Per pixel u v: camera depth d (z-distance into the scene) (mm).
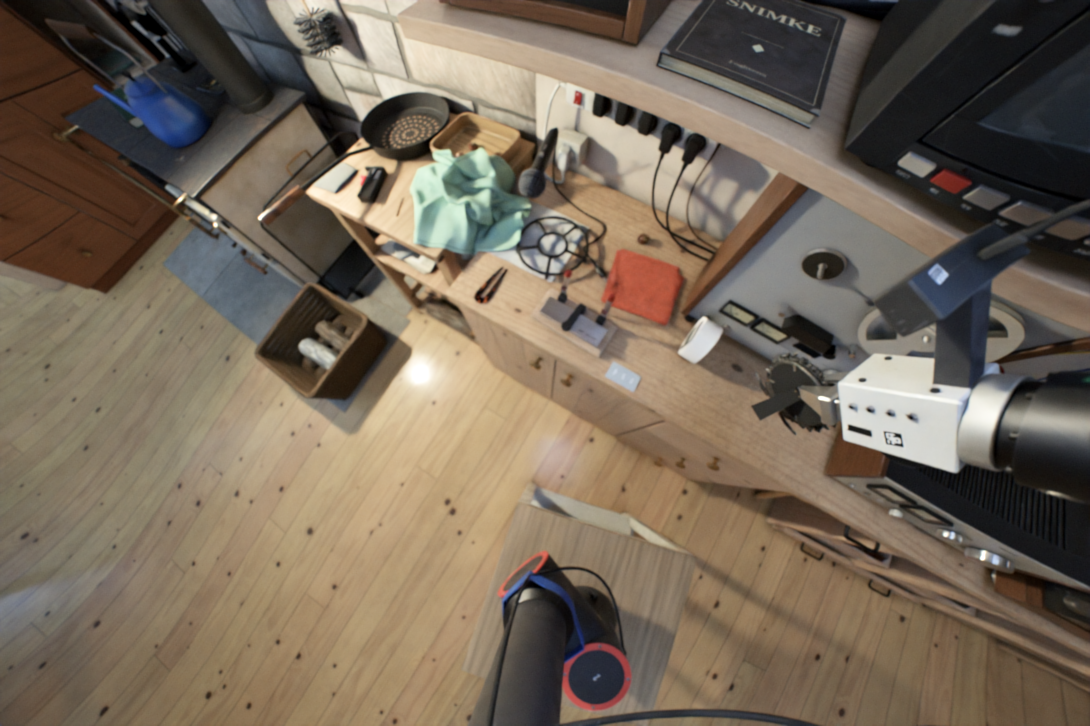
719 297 607
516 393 1446
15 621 1145
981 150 171
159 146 863
